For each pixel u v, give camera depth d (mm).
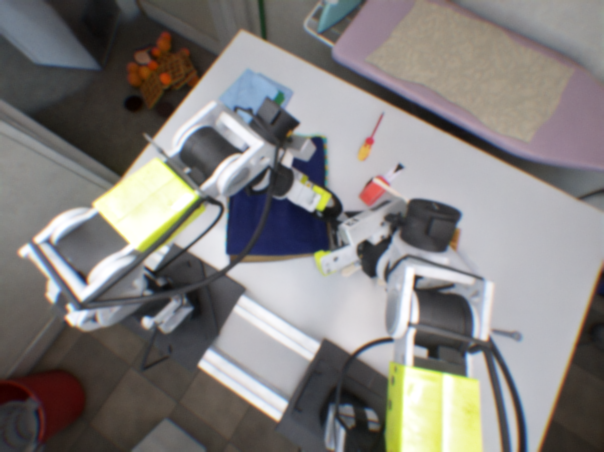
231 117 337
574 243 720
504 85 802
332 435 452
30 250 257
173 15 1796
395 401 252
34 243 257
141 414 1380
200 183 302
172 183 292
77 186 1103
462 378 246
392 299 282
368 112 807
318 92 822
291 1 1220
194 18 1701
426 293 271
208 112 318
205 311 625
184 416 1379
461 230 727
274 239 676
